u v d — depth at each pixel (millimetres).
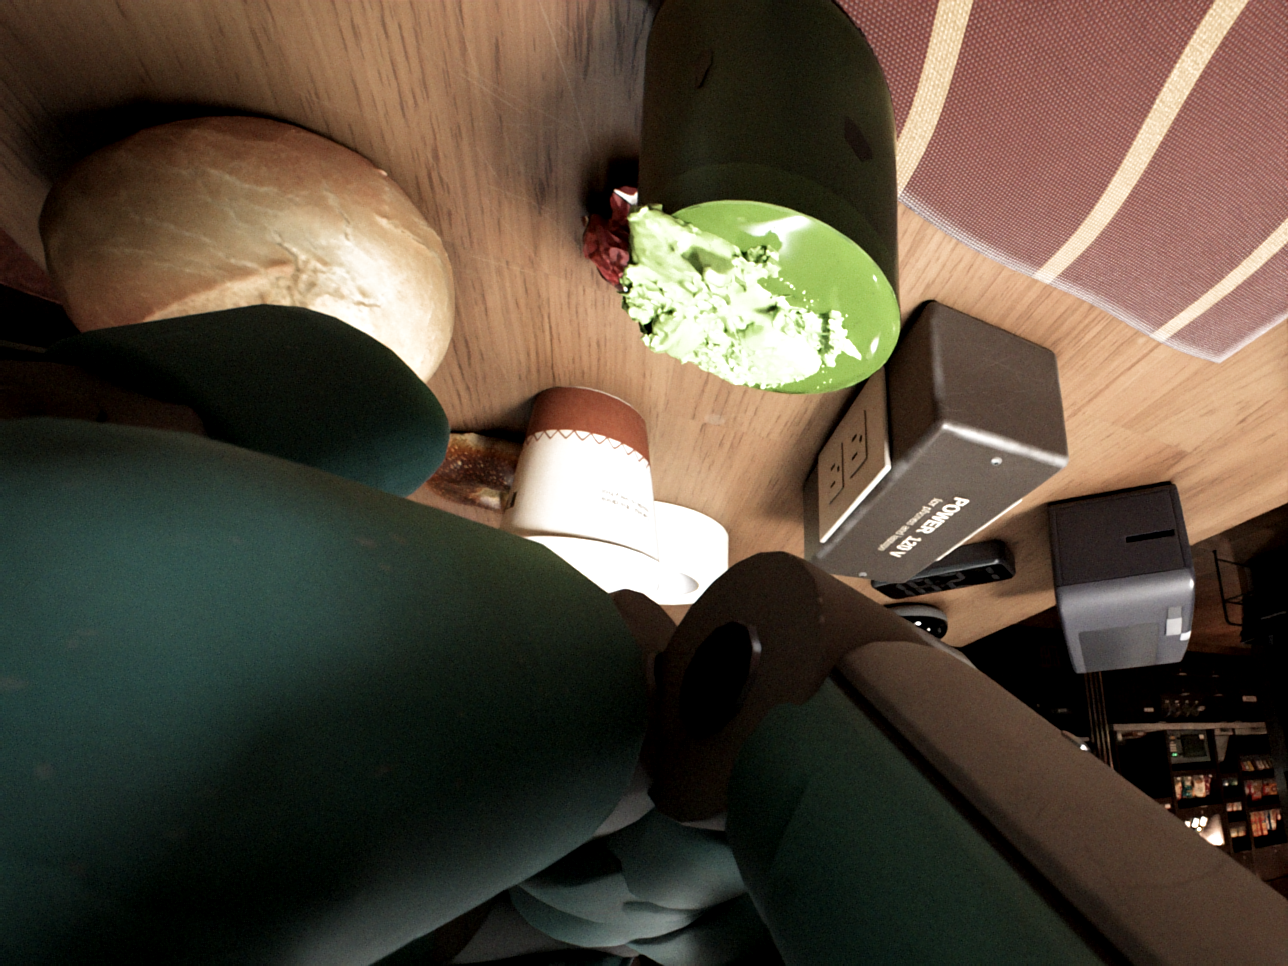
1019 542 644
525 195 248
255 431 66
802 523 561
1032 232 278
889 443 341
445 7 189
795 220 159
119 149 191
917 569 484
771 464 459
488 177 240
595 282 290
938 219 268
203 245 197
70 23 186
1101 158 248
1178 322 341
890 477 343
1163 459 495
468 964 58
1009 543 644
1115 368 380
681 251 156
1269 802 5918
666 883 50
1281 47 215
